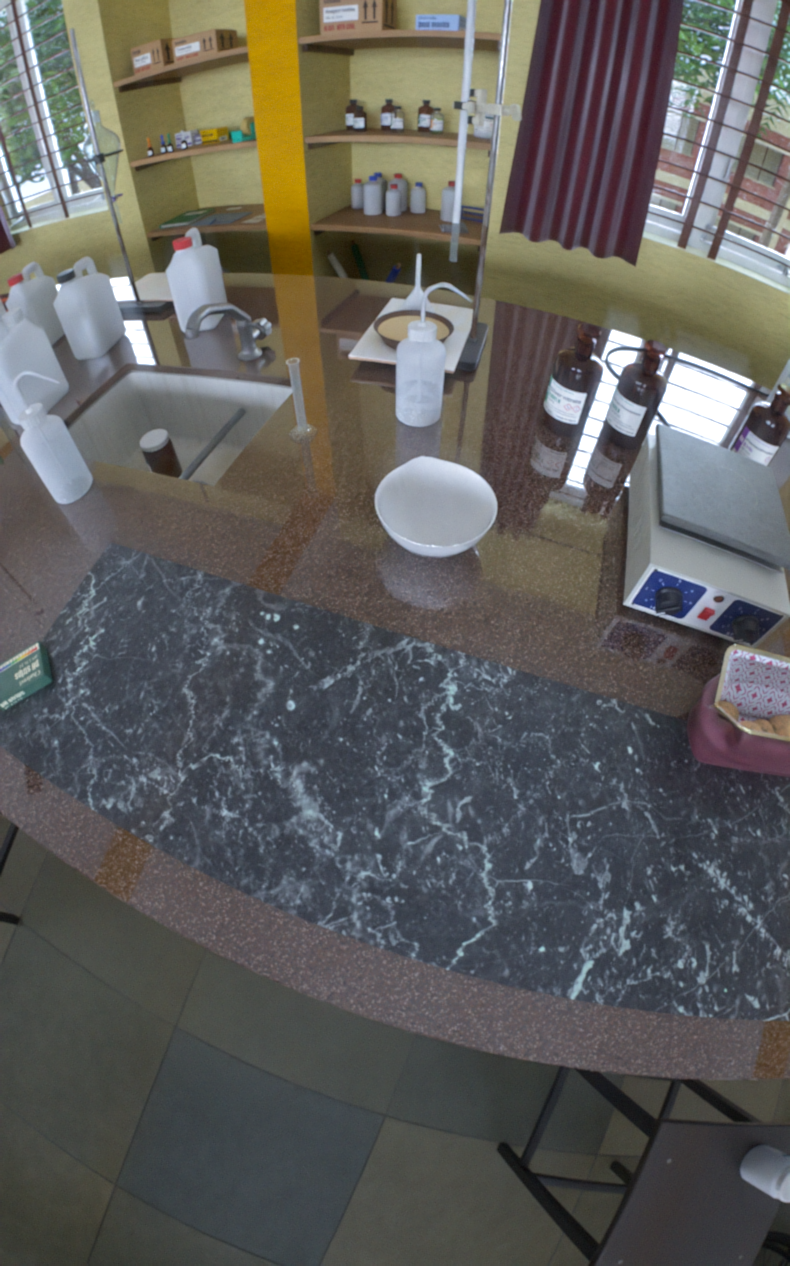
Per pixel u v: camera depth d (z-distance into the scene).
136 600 0.574
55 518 0.654
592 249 1.566
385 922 0.398
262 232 2.459
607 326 1.918
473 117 0.553
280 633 0.554
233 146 1.611
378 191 1.914
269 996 1.021
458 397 0.809
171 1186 0.681
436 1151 0.801
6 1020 0.865
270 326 0.888
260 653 0.540
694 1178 0.373
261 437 0.743
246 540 0.628
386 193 1.918
